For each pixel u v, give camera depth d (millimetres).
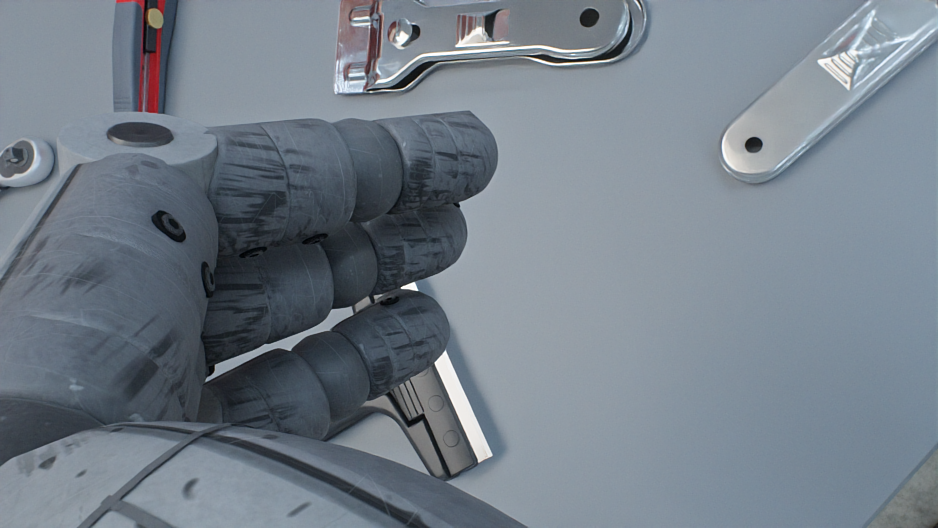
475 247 309
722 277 271
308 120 99
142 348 56
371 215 106
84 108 401
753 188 270
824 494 253
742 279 269
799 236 263
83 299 55
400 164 106
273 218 92
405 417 301
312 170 94
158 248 66
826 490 253
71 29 410
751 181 266
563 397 290
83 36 406
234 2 368
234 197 87
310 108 346
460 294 310
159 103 374
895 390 248
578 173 295
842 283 257
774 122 261
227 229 88
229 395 111
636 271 283
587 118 296
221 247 90
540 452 291
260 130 93
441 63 318
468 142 113
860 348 253
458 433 291
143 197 71
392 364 128
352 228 119
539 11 296
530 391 295
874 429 249
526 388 296
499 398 299
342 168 97
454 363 308
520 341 298
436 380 297
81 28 407
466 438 292
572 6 292
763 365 264
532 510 290
